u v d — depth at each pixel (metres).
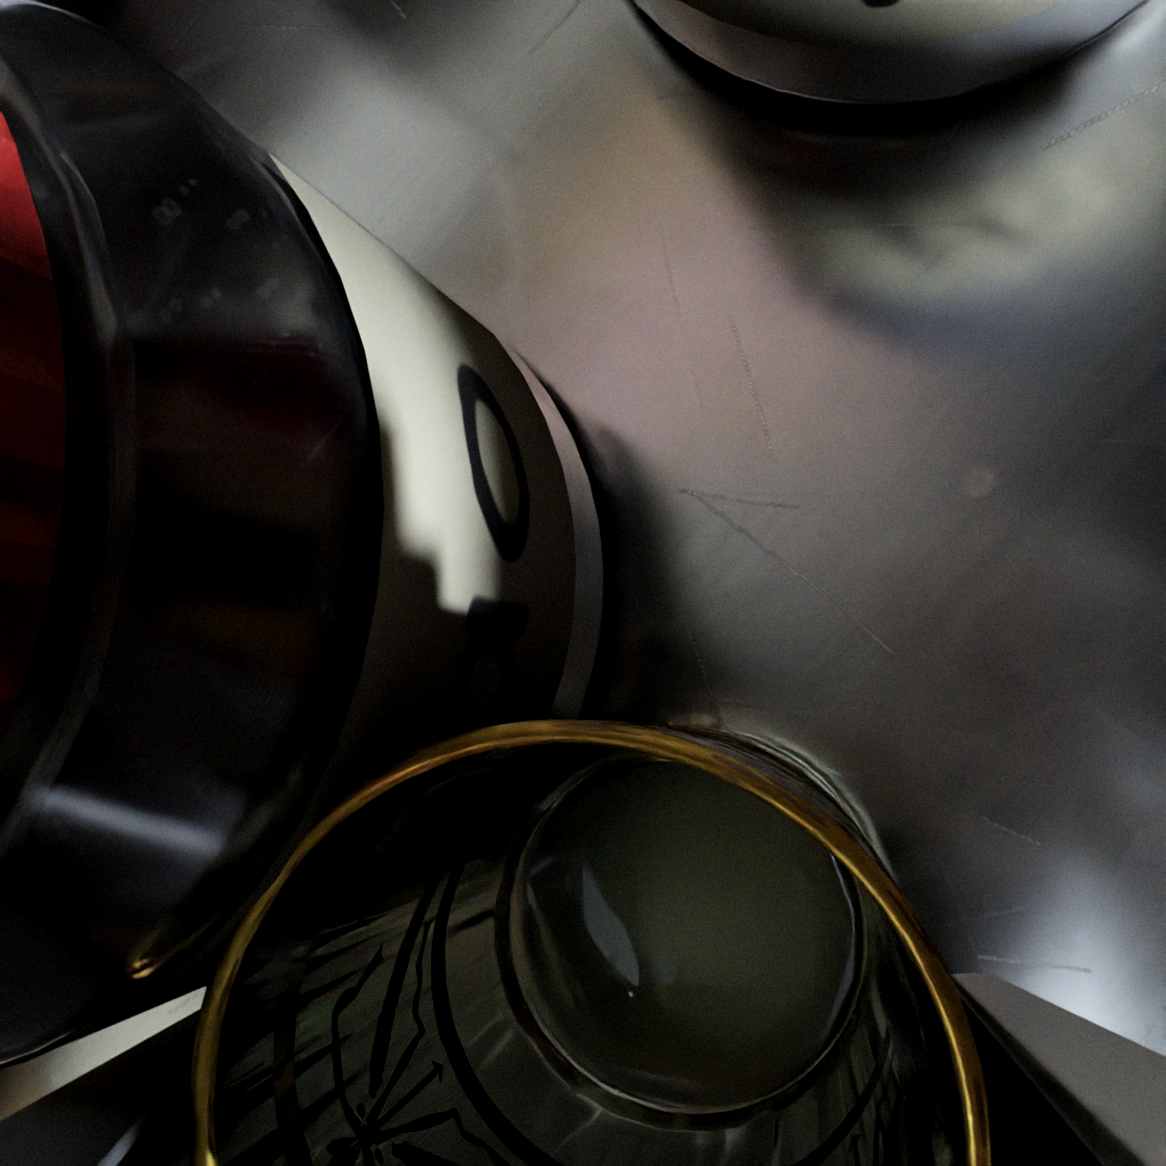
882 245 0.140
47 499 0.058
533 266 0.149
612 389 0.146
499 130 0.152
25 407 0.056
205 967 0.088
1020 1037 0.090
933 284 0.138
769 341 0.142
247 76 0.160
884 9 0.116
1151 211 0.134
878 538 0.138
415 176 0.154
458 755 0.082
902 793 0.135
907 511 0.137
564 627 0.123
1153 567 0.131
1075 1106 0.079
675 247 0.146
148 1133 0.083
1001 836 0.133
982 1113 0.075
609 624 0.144
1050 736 0.132
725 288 0.144
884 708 0.136
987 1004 0.098
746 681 0.140
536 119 0.151
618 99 0.148
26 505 0.058
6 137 0.059
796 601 0.139
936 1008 0.076
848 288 0.140
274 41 0.160
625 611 0.144
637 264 0.146
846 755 0.137
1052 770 0.132
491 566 0.102
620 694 0.143
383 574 0.082
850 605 0.138
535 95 0.151
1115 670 0.131
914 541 0.137
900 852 0.135
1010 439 0.135
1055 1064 0.085
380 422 0.082
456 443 0.096
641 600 0.144
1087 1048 0.087
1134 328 0.133
